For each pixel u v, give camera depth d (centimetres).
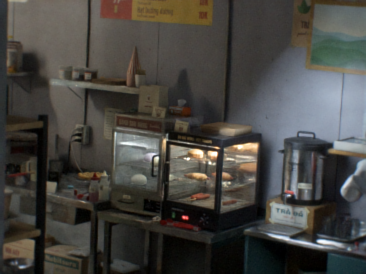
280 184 511.1
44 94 609.0
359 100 479.2
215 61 528.7
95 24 578.1
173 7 542.0
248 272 477.6
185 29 538.8
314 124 495.6
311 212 468.2
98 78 580.7
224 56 524.9
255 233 469.1
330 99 488.8
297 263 505.7
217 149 466.4
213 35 527.9
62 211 523.9
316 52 489.2
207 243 471.3
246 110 519.6
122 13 564.6
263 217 513.2
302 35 494.8
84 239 599.9
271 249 495.2
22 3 613.1
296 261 506.0
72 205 518.0
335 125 488.5
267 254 492.2
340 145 457.5
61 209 524.2
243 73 518.6
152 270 569.4
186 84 541.9
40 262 306.1
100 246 592.4
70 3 588.6
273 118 509.9
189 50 538.5
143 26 556.4
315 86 493.2
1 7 258.5
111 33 571.3
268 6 505.4
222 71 526.6
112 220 501.8
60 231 611.8
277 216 479.7
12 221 313.5
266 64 509.4
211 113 533.5
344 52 479.9
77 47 588.5
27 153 606.3
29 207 539.0
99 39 577.3
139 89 530.3
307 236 466.2
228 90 525.4
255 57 513.1
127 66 566.3
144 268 563.2
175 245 557.3
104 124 581.0
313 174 473.1
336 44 482.1
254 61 513.7
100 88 547.2
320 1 485.3
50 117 607.7
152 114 498.4
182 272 556.1
